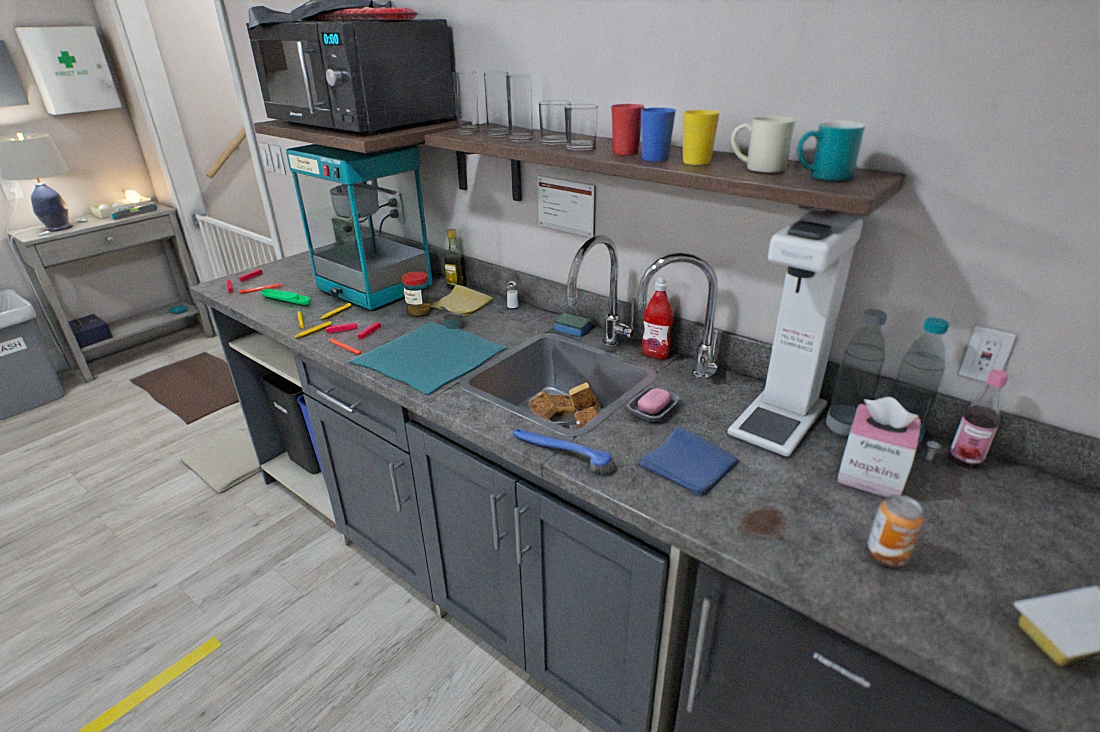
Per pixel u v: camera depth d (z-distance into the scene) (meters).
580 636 1.534
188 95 3.367
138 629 2.033
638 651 1.391
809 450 1.334
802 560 1.070
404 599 2.122
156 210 3.459
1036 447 1.253
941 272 1.249
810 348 1.333
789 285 1.308
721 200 1.480
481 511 1.593
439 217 2.144
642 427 1.416
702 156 1.298
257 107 2.589
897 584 1.023
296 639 1.992
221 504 2.546
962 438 1.260
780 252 1.169
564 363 1.816
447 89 1.815
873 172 1.228
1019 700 0.850
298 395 2.333
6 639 2.007
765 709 1.203
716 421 1.432
